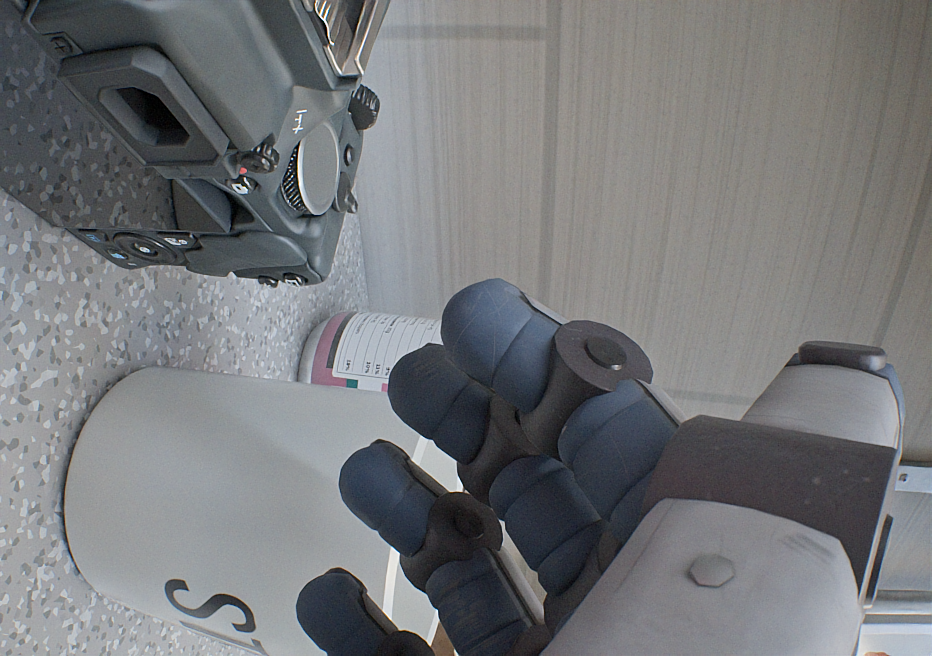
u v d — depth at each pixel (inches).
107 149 3.90
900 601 15.74
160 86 2.86
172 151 3.47
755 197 11.54
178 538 5.40
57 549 5.78
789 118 10.50
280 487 5.36
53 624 5.66
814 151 10.69
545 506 2.92
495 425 3.13
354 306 14.09
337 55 3.40
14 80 3.17
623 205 12.36
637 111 11.22
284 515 5.25
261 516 5.28
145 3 2.44
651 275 13.07
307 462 5.47
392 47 11.59
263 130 3.51
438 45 11.38
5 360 5.03
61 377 5.79
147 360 7.21
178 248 5.60
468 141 12.36
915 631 16.90
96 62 2.73
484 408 3.24
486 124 12.08
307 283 5.76
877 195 10.76
